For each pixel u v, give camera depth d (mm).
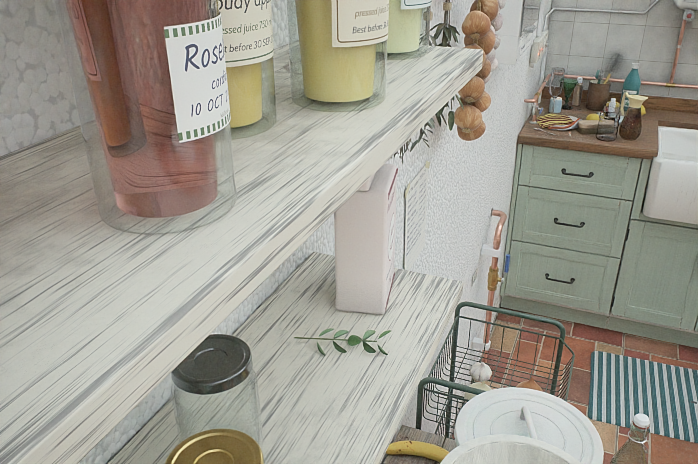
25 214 329
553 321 1665
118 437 573
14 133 419
